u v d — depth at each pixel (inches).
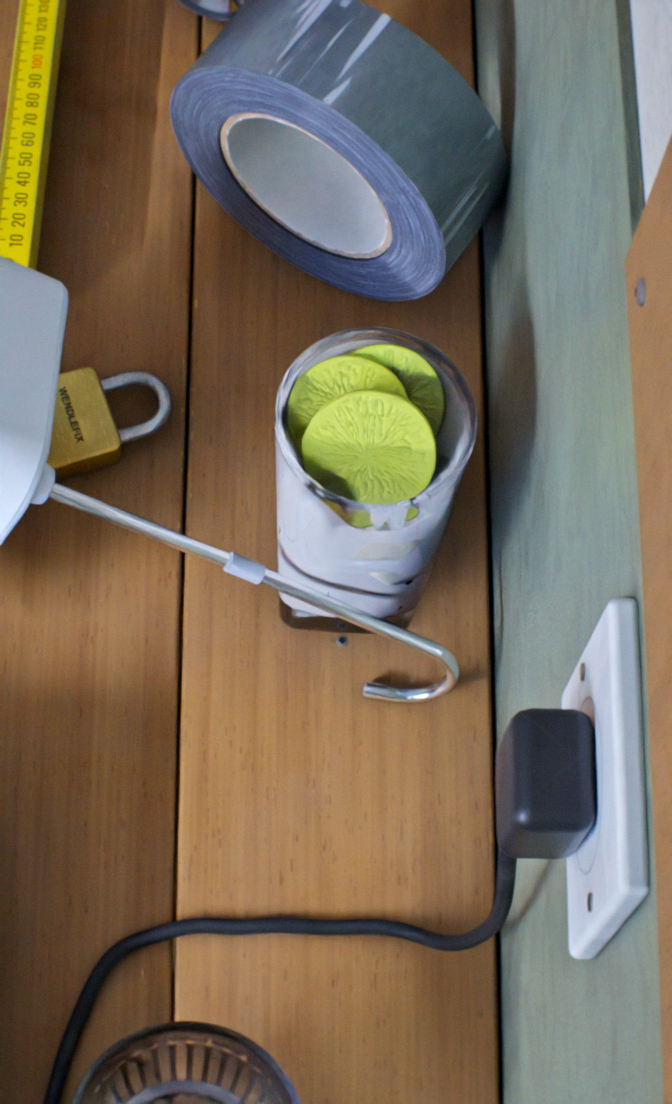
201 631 36.02
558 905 29.38
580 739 25.01
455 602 36.49
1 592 36.03
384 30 34.26
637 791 23.92
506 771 25.27
